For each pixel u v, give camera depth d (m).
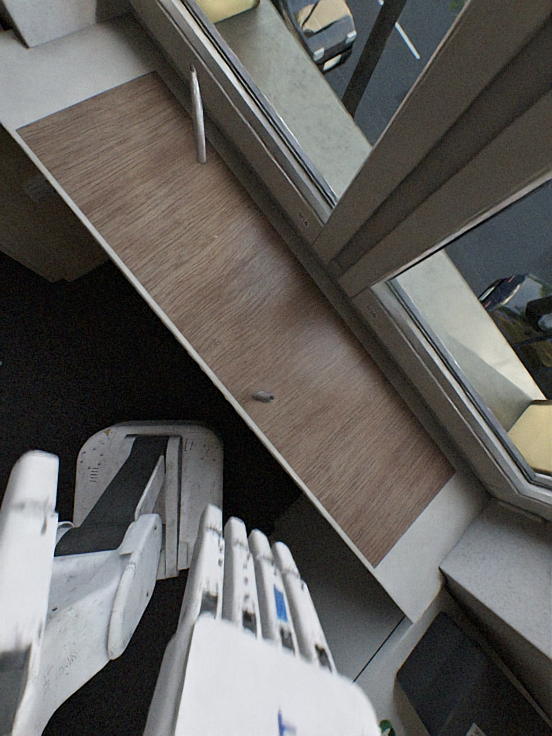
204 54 0.445
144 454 0.793
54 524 0.085
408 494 0.599
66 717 1.084
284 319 0.563
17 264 1.169
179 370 1.293
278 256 0.571
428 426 0.627
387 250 0.401
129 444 0.836
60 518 1.134
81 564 0.409
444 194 0.292
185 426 0.933
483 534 0.603
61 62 0.501
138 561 0.402
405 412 0.614
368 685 0.576
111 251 0.496
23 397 1.137
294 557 1.043
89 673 0.311
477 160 0.251
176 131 0.540
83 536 0.466
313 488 0.549
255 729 0.066
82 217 0.489
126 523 0.510
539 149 0.216
